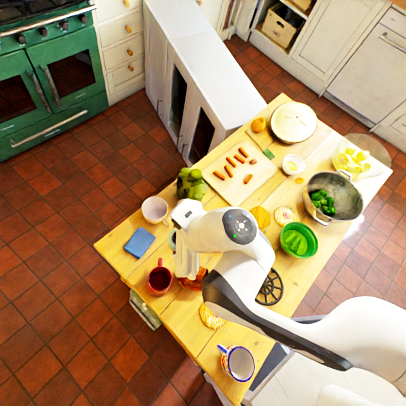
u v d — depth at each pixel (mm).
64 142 2197
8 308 1656
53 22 1502
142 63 2330
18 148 1952
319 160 1403
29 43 1557
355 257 2234
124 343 1673
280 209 1212
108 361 1625
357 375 1057
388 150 2845
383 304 468
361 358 440
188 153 2204
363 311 459
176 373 1659
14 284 1711
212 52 1828
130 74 2309
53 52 1673
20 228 1854
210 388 1662
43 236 1855
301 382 1009
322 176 1238
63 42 1677
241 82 1757
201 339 936
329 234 1217
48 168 2075
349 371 1057
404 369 425
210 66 1770
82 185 2063
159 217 1093
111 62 2073
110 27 1885
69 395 1540
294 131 1349
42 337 1623
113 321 1710
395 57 2426
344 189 1243
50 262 1793
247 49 3168
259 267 524
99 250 1000
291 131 1346
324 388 1011
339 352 442
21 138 1912
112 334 1682
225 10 2727
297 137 1352
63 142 2195
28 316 1654
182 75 1806
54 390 1539
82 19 1649
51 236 1863
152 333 1720
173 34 1832
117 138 2311
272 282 1049
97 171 2138
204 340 937
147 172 2220
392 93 2579
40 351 1596
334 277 2122
